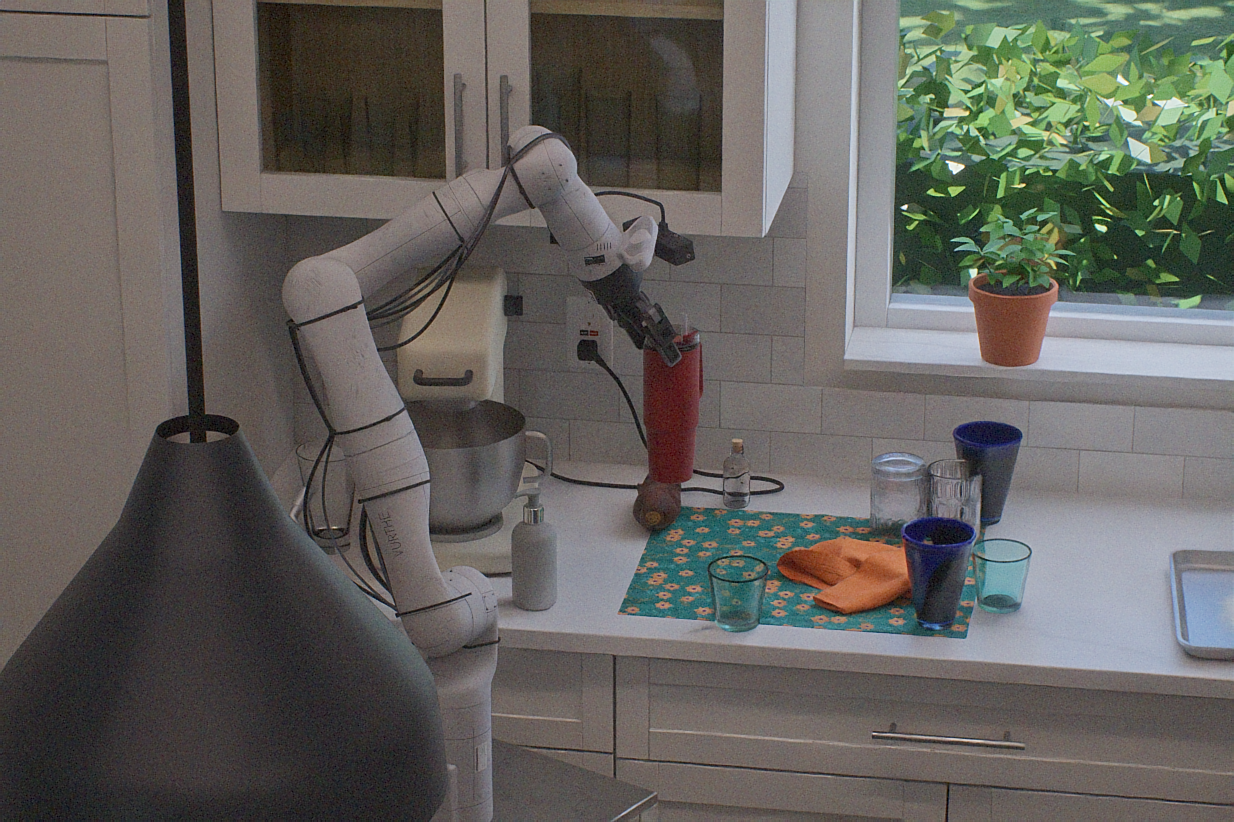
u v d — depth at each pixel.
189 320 1.819
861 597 4.315
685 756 4.318
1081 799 4.238
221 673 1.803
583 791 4.094
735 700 4.282
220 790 1.785
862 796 4.292
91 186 4.186
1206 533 4.570
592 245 3.961
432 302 4.439
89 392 4.291
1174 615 4.302
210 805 1.784
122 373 4.272
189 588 1.816
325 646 1.837
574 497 4.705
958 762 4.250
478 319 4.385
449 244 3.896
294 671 1.818
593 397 4.800
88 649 1.825
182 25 1.761
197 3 4.287
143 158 4.153
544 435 4.453
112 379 4.278
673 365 4.076
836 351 4.717
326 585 1.864
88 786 1.794
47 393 4.302
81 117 4.155
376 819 1.835
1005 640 4.228
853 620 4.287
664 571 4.444
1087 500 4.689
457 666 3.949
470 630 3.893
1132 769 4.210
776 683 4.257
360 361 3.848
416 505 3.867
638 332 4.051
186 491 1.824
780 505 4.674
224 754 1.790
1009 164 6.756
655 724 4.316
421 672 1.905
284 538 1.854
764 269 4.683
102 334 4.258
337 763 1.812
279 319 4.784
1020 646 4.210
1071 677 4.152
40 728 1.822
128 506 1.850
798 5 4.547
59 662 1.835
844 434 4.751
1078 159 6.790
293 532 1.867
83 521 4.360
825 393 4.734
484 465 4.379
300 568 1.852
